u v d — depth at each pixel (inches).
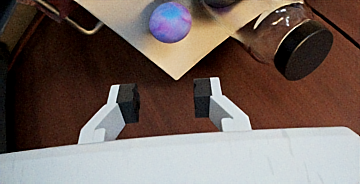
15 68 21.81
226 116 4.74
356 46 9.44
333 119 9.10
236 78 10.69
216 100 4.78
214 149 3.77
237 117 4.57
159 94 11.96
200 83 5.01
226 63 10.98
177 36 6.74
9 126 19.14
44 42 19.29
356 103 8.89
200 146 3.76
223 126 4.41
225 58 11.05
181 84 11.60
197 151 3.71
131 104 4.59
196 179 3.48
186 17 6.51
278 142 4.02
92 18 16.17
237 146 3.86
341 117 9.01
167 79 11.96
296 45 5.33
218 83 5.07
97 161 3.36
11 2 14.45
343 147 4.19
